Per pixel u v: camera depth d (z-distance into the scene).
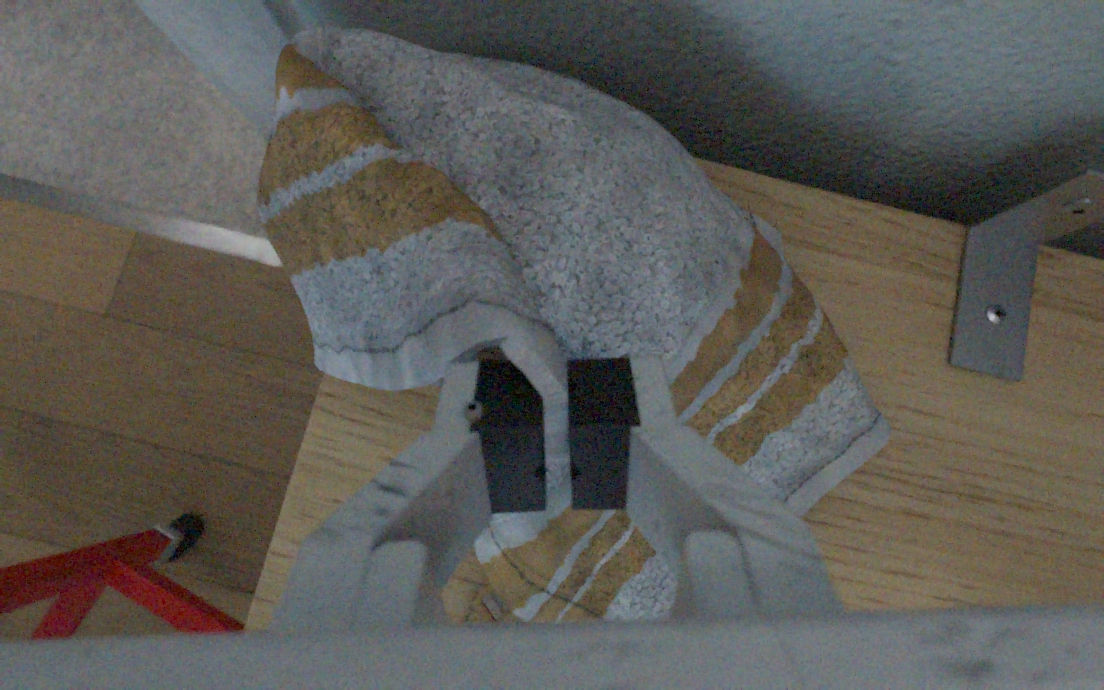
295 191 0.131
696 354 0.141
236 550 0.925
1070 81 0.152
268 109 0.251
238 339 0.974
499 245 0.106
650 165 0.137
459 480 0.076
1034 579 0.184
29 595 0.615
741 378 0.157
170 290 0.981
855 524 0.184
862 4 0.145
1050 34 0.140
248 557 0.924
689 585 0.060
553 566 0.144
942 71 0.159
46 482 0.927
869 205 0.200
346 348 0.143
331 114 0.116
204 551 0.923
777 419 0.169
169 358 0.964
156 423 0.948
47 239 0.985
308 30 0.129
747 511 0.065
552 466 0.133
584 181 0.126
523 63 0.202
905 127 0.186
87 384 0.953
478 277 0.096
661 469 0.074
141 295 0.978
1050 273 0.199
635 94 0.203
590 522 0.146
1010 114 0.169
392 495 0.068
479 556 0.146
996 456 0.189
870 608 0.180
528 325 0.088
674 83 0.192
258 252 0.995
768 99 0.189
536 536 0.138
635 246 0.126
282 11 0.195
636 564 0.169
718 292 0.141
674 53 0.178
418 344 0.104
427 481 0.070
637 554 0.168
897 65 0.161
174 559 0.887
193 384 0.960
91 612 0.902
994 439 0.190
